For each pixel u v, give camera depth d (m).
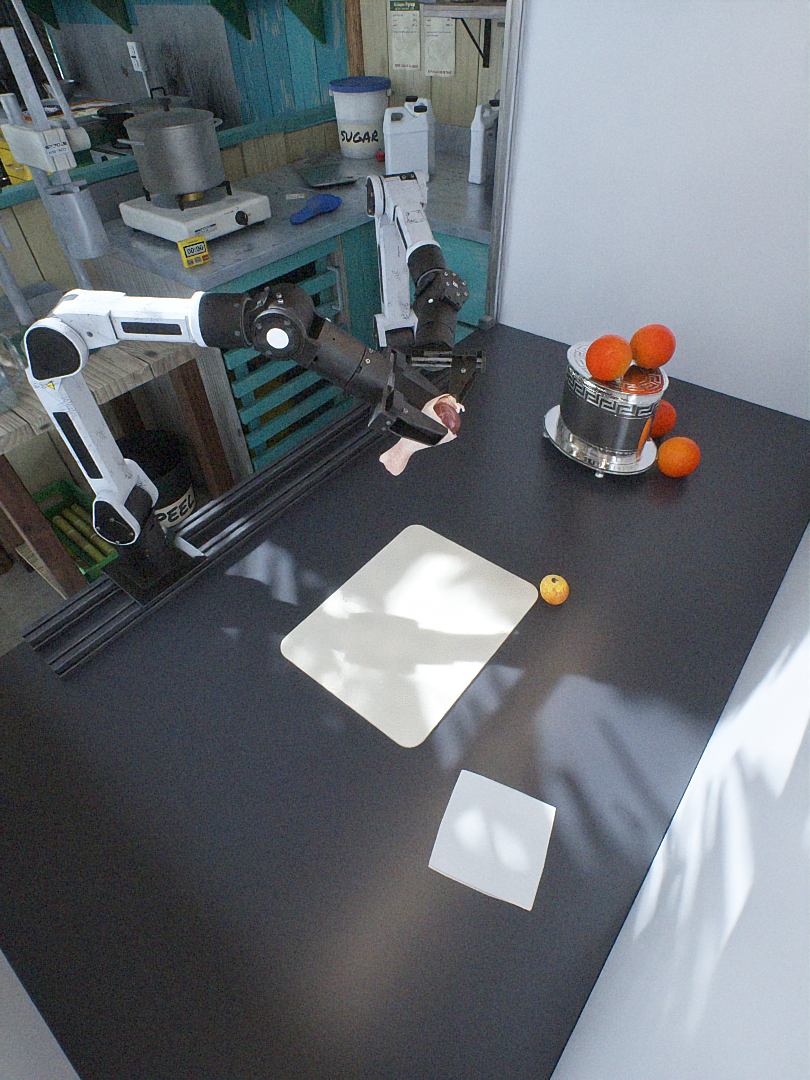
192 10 2.616
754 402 1.288
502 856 0.670
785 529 1.019
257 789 0.735
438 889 0.650
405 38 2.025
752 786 0.410
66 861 0.682
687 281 1.233
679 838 0.579
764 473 1.124
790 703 0.435
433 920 0.630
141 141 1.442
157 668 0.863
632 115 1.122
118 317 0.628
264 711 0.809
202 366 1.675
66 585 1.523
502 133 1.272
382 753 0.762
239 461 1.885
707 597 0.921
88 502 1.880
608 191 1.228
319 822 0.705
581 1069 0.439
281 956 0.611
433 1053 0.553
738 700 0.700
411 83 2.110
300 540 1.039
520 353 1.475
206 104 2.894
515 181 1.341
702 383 1.338
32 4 3.147
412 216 0.926
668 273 1.247
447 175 1.952
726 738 0.633
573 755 0.752
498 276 1.486
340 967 0.603
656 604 0.915
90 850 0.690
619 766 0.740
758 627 0.879
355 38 2.131
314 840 0.691
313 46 2.338
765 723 0.482
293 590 0.959
